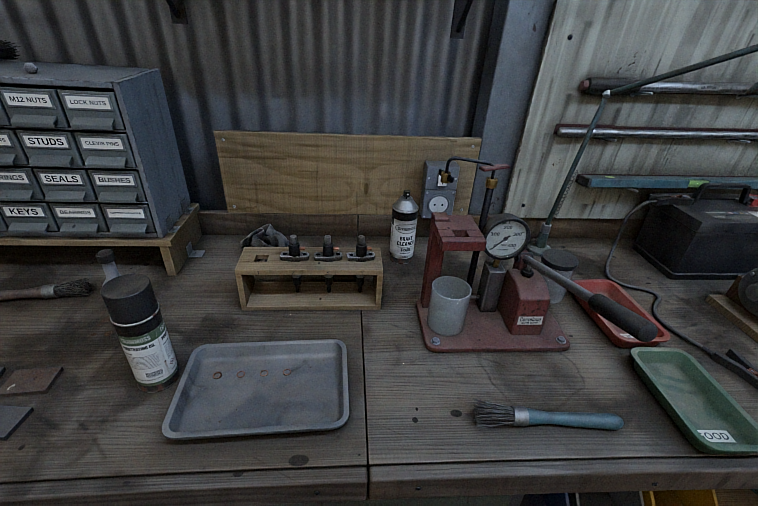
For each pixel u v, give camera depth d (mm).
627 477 587
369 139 987
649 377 691
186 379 648
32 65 729
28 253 988
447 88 1054
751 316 875
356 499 576
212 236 1098
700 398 697
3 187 805
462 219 754
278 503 568
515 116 997
